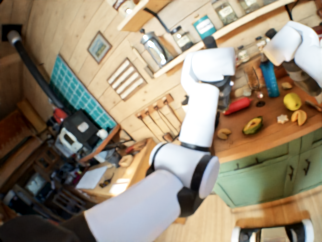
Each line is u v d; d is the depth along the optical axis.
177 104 0.935
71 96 1.137
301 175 0.458
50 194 3.151
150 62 0.787
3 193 1.055
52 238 0.058
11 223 0.051
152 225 0.124
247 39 0.549
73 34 0.747
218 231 0.837
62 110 0.974
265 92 0.596
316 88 0.216
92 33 0.726
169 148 0.236
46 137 1.892
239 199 0.757
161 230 0.135
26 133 1.460
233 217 0.862
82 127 1.068
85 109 1.197
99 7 0.599
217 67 0.245
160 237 1.081
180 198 0.161
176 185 0.176
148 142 1.161
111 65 0.862
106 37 0.731
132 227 0.111
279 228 0.290
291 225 0.422
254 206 0.818
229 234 0.760
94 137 1.180
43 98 1.397
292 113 0.383
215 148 0.557
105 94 1.049
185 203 0.161
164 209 0.143
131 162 1.038
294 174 0.467
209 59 0.245
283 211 0.614
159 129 1.139
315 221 0.369
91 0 0.567
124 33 0.696
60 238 0.061
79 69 0.947
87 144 1.051
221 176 0.602
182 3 0.524
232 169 0.559
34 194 2.905
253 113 0.553
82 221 0.099
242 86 0.710
